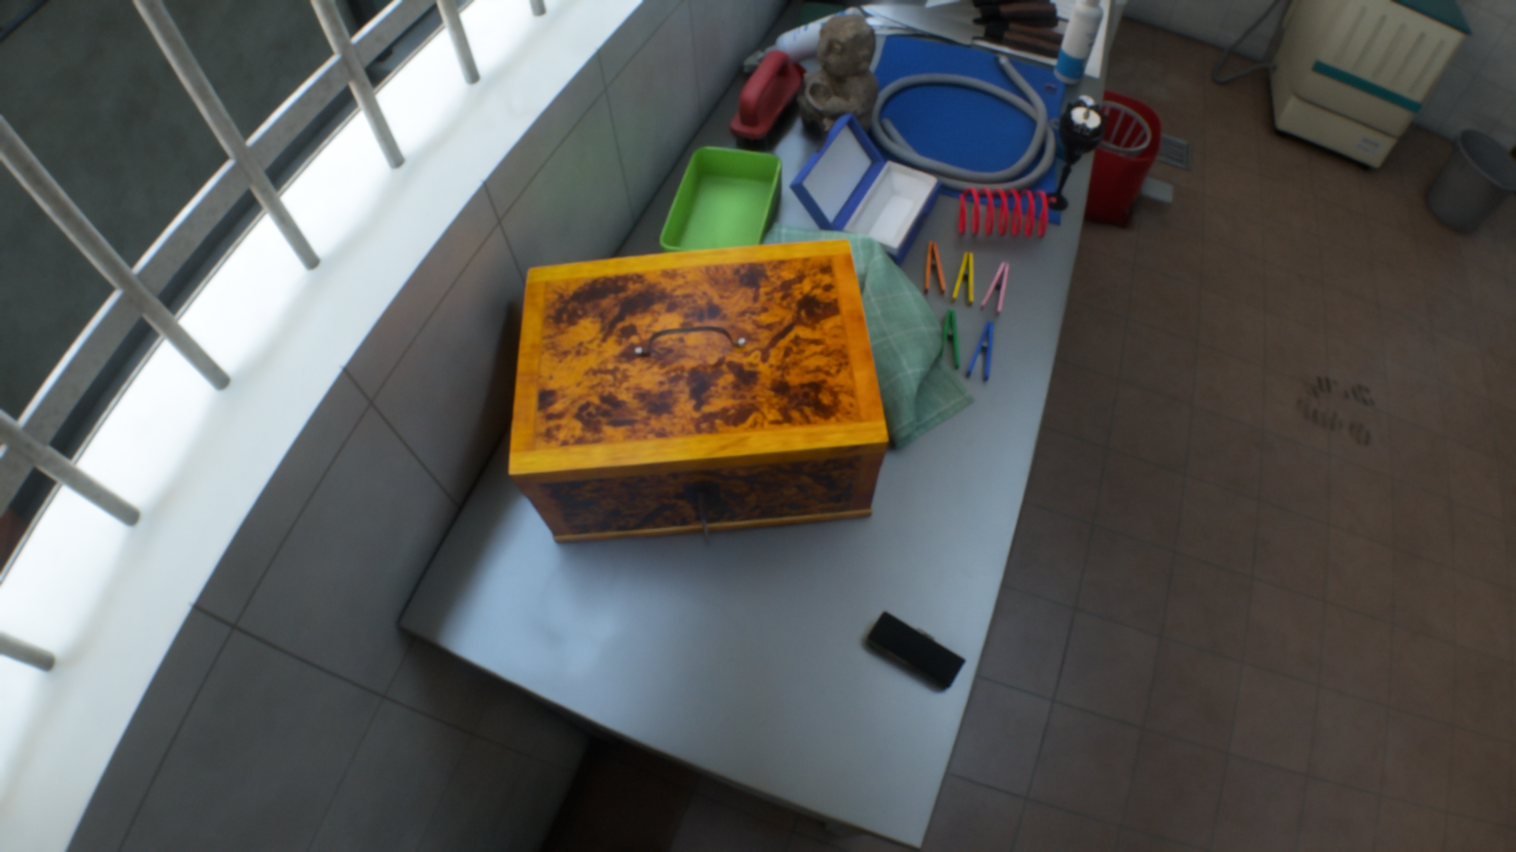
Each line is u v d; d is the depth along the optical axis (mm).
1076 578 1566
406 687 735
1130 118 2021
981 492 747
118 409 517
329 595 582
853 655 670
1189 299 1937
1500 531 1563
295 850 598
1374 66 1913
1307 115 2169
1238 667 1450
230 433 504
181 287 2110
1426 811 1252
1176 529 1613
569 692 656
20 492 1698
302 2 2167
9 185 1451
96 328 403
